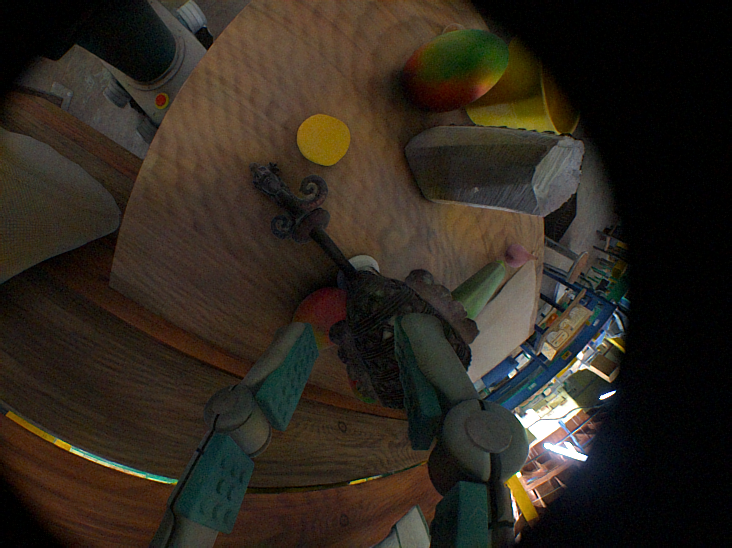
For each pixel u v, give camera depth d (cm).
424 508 23.4
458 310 8.0
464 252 21.7
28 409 7.0
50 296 13.8
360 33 8.8
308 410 30.2
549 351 70.2
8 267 8.0
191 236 18.6
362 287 9.7
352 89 11.9
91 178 20.0
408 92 10.2
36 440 6.2
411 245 20.8
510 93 6.2
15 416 28.6
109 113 57.3
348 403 39.1
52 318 12.9
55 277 15.7
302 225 11.4
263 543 10.6
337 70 11.0
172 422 15.9
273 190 13.8
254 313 24.8
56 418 8.5
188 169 15.0
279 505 14.9
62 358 11.8
